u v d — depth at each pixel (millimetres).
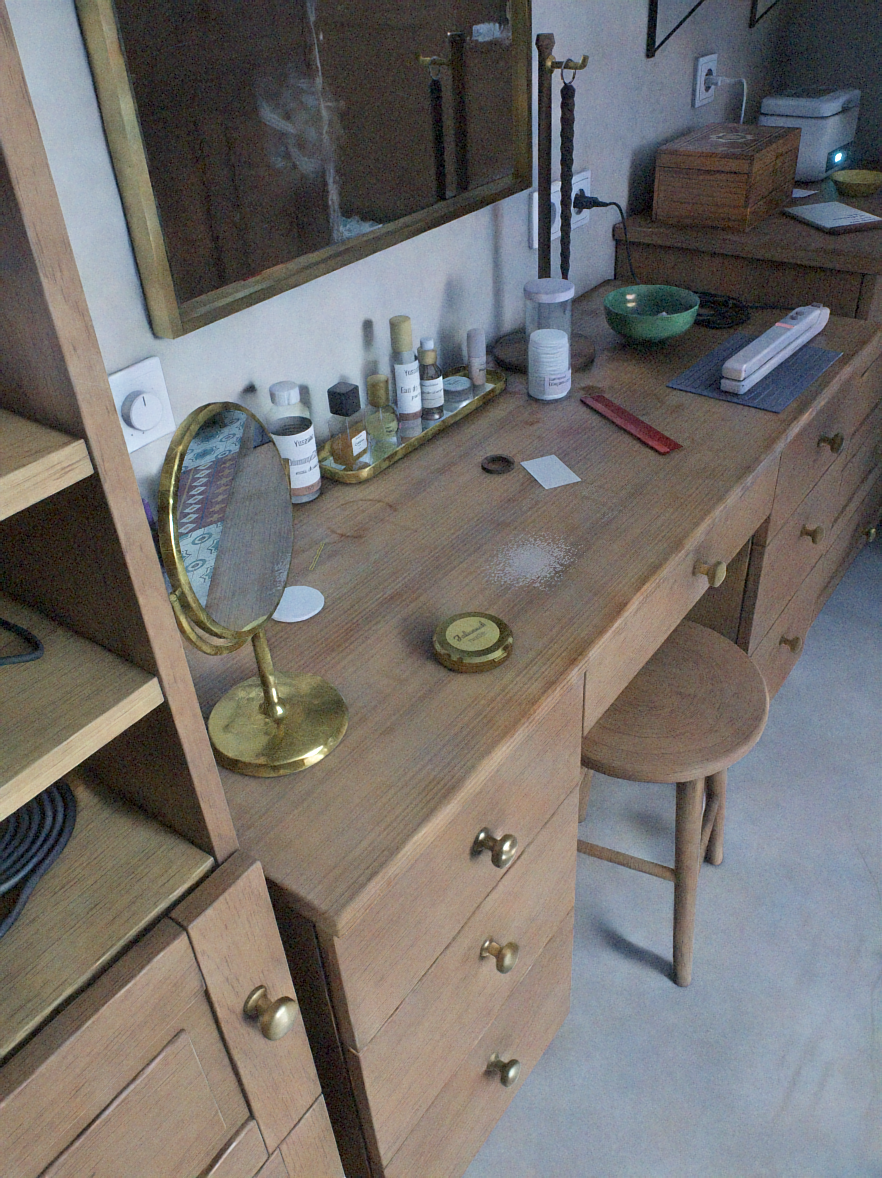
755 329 1427
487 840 812
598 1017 1344
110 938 578
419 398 1196
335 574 958
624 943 1437
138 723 586
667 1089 1255
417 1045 852
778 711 1824
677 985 1375
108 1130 586
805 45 1929
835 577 1919
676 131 1705
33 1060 520
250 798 718
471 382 1274
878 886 1490
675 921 1316
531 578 931
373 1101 812
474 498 1065
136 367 918
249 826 696
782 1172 1163
